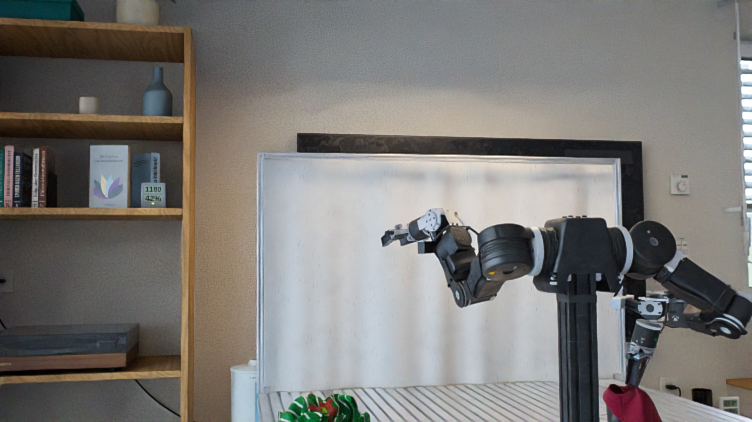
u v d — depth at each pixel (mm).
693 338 3146
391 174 2346
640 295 3029
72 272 2690
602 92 3138
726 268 3196
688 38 3232
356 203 2334
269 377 2246
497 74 3052
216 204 2803
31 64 2709
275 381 2245
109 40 2486
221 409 2759
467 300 1665
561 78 3106
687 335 3141
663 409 1946
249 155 2838
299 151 2800
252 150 2842
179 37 2457
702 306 1505
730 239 3209
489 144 2946
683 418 1841
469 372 2364
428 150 2897
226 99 2835
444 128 2994
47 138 2703
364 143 2850
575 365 1494
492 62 3052
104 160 2402
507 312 2404
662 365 3110
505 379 2389
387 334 2309
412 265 2348
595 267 1478
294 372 2245
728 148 3235
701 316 1555
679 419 1828
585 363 1488
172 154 2784
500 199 2418
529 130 3064
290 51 2894
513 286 2413
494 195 2413
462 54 3029
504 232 1471
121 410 2692
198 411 2743
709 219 3196
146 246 2745
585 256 1476
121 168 2399
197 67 2822
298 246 2274
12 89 2691
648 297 1677
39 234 2677
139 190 2543
